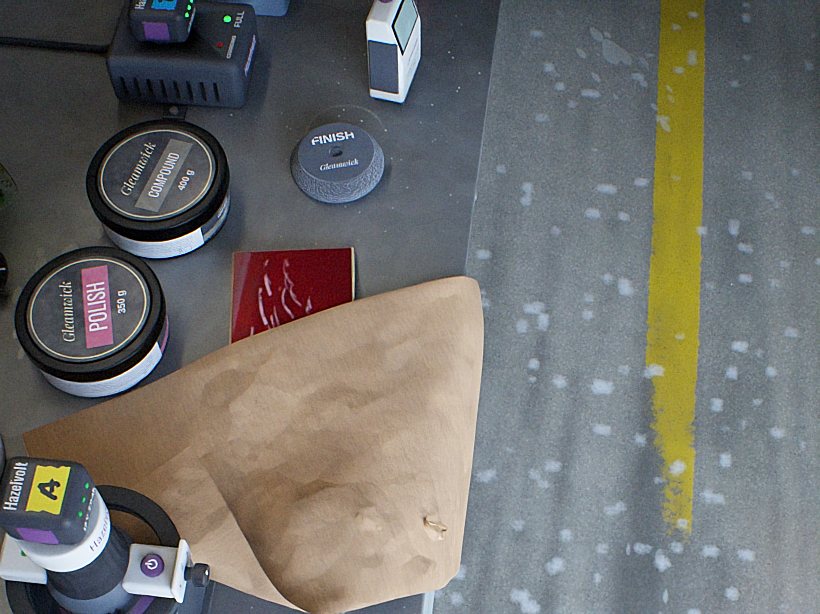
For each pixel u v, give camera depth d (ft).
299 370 3.051
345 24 3.519
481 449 6.340
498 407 6.427
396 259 3.241
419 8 3.557
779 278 6.814
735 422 6.483
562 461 6.344
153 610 2.592
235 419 3.008
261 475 2.972
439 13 3.554
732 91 7.270
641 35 7.382
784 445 6.455
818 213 6.990
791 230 6.934
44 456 2.988
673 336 6.638
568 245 6.798
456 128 3.403
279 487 2.942
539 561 6.152
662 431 6.437
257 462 2.987
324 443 2.986
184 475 2.780
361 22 3.525
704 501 6.317
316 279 3.152
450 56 3.496
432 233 3.275
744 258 6.844
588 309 6.663
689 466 6.378
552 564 6.151
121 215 3.068
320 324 3.098
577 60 7.276
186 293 3.171
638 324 6.650
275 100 3.405
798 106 7.265
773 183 7.043
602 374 6.530
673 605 6.116
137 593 2.586
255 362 3.050
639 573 6.162
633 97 7.200
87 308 2.967
